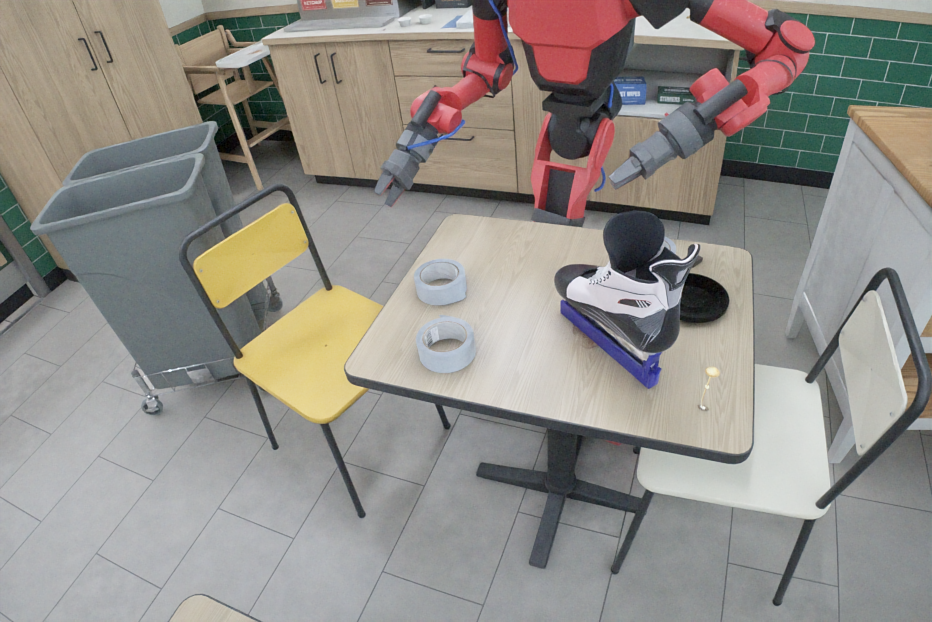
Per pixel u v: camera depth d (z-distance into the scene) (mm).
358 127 2903
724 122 1003
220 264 1506
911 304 1220
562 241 1375
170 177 1755
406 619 1453
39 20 2045
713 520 1561
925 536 1415
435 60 2508
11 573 1624
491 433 1890
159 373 1958
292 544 1651
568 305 1151
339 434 1952
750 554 1468
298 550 1635
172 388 2020
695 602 1395
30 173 2363
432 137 1411
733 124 1003
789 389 1318
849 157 1535
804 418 1250
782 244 2475
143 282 1710
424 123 1387
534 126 2556
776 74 1044
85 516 1775
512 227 1442
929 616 1258
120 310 1770
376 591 1520
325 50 2664
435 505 1710
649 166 1029
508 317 1194
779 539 1486
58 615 1512
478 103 2578
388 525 1673
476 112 2613
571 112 1389
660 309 874
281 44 2723
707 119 983
